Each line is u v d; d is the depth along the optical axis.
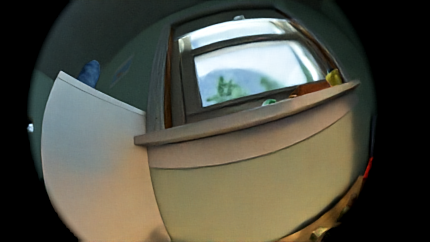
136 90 0.399
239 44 0.371
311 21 0.209
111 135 0.171
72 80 0.076
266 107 0.161
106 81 0.661
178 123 0.325
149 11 0.557
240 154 0.202
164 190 0.242
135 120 0.258
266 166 0.189
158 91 0.330
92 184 0.082
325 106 0.146
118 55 0.778
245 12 0.387
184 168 0.245
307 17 0.225
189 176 0.235
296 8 0.274
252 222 0.146
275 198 0.153
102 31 0.481
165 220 0.208
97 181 0.096
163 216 0.214
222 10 0.428
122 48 0.824
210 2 0.538
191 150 0.237
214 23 0.398
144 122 0.294
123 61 0.612
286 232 0.083
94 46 0.574
